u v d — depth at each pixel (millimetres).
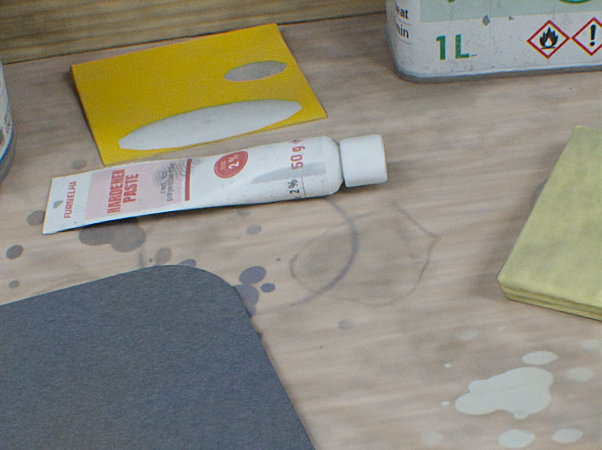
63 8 693
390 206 606
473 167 624
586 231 565
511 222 594
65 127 663
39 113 673
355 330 551
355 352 542
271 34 703
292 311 560
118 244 596
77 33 704
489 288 565
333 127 651
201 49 696
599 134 613
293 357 541
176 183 607
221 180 600
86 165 639
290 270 578
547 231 566
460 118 652
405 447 505
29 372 535
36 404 523
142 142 643
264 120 651
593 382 524
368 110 660
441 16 652
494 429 509
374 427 513
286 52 694
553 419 511
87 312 559
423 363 535
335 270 577
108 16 701
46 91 687
